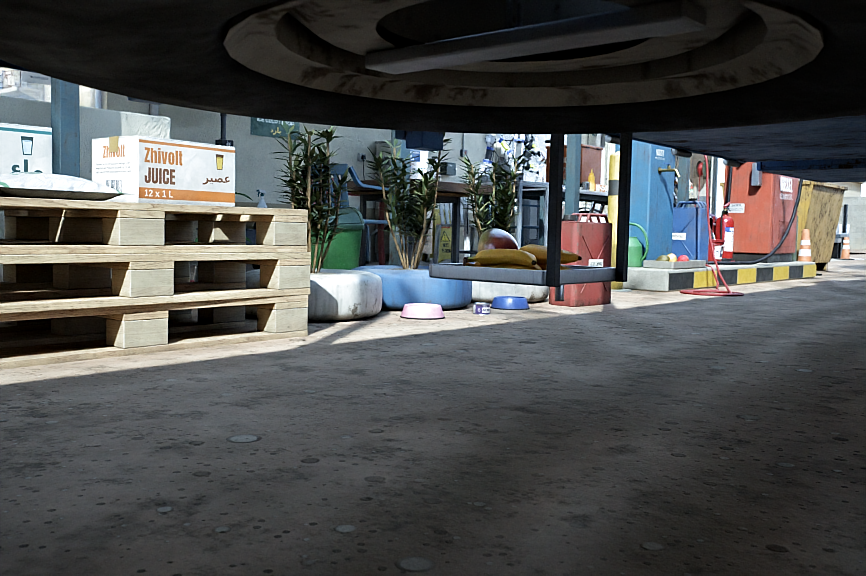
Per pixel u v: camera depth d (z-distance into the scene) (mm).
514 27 822
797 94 912
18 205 2074
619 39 767
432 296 3691
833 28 651
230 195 2909
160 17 618
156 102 1129
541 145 14439
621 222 1767
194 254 2437
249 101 1019
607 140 2030
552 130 1208
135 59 771
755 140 2104
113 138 2668
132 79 852
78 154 3270
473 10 1060
